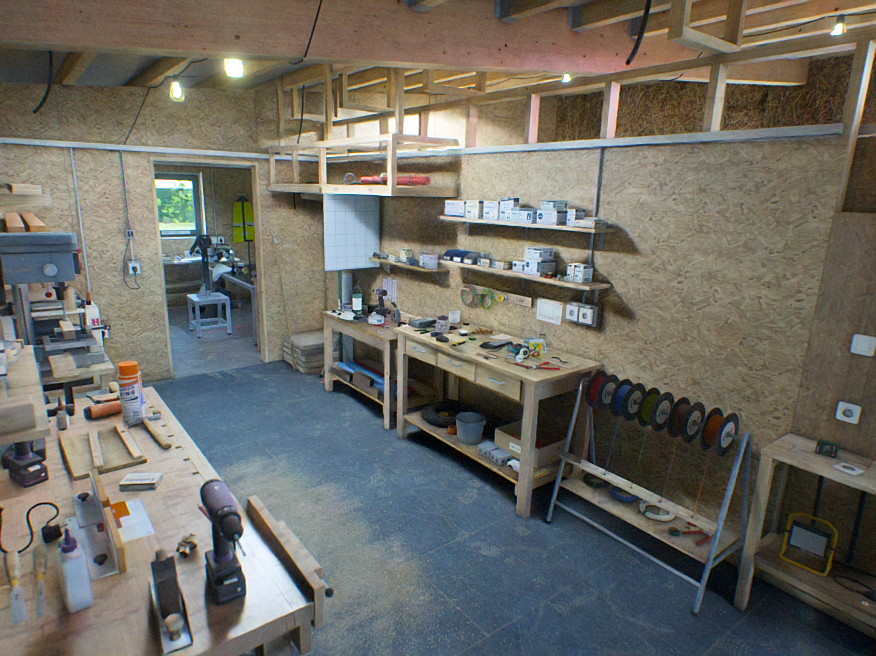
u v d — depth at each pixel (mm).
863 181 2301
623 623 2467
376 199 5029
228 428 4335
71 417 2328
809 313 2443
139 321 5129
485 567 2810
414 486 3560
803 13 3434
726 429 2510
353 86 5476
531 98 3543
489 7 2987
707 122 2695
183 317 7905
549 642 2351
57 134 4470
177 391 5079
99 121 4620
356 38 2576
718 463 2861
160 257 5117
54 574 1398
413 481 3621
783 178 2456
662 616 2514
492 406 4215
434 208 4465
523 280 3781
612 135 3177
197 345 6549
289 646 1414
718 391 2812
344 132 5949
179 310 8335
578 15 3328
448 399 4357
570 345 3536
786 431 2581
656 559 2691
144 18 2065
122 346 5088
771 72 4973
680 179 2826
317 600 1337
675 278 2917
